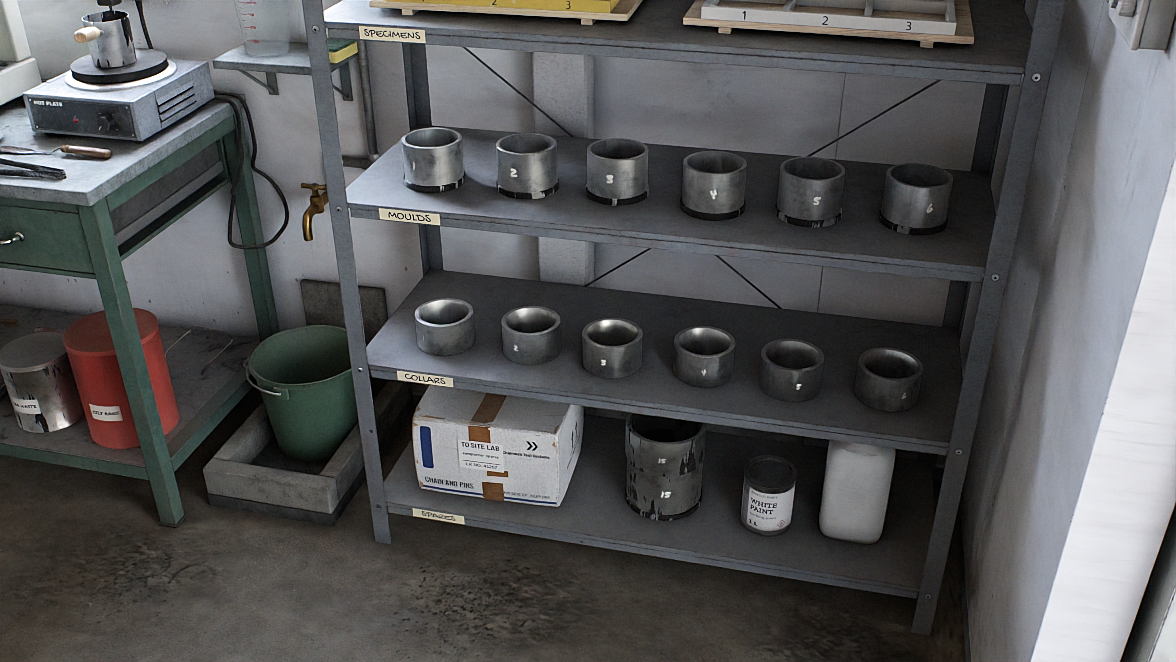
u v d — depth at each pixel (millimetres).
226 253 2821
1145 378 1333
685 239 1901
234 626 2236
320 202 2546
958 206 2006
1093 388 1428
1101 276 1457
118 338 2250
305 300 2807
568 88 2284
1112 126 1492
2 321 2944
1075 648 1565
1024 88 1633
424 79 2343
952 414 2053
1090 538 1467
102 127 2235
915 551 2250
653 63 2295
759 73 2252
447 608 2280
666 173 2147
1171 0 1241
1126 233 1357
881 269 1840
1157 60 1306
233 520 2524
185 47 2547
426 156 2033
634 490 2343
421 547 2444
